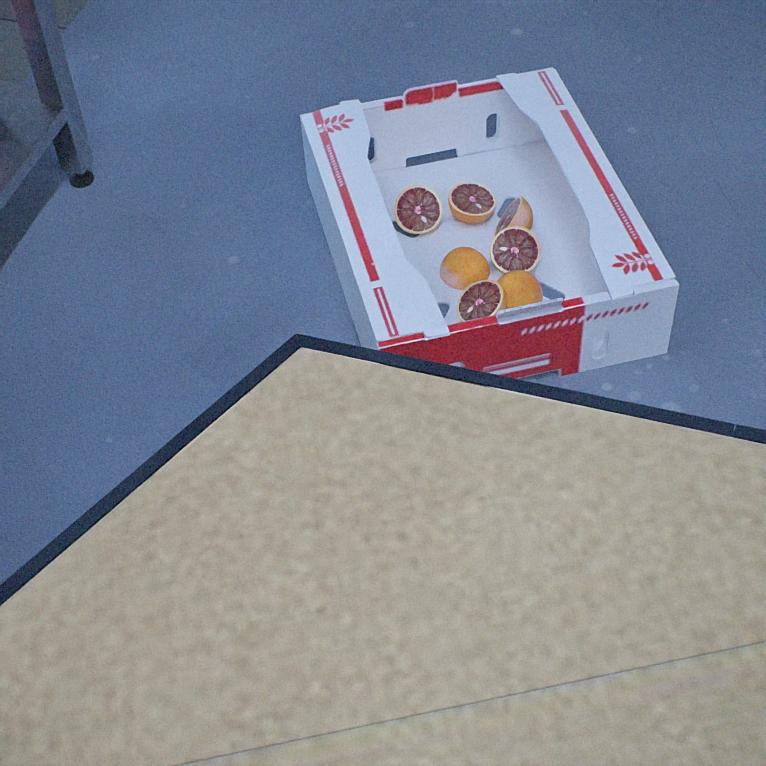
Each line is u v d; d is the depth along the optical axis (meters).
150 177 2.046
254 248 1.925
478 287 1.785
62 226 1.977
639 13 2.289
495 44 2.246
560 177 1.996
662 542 1.112
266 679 1.042
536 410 1.217
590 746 0.991
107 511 1.163
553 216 1.937
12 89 1.948
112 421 1.712
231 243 1.934
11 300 1.874
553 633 1.058
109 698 1.037
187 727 1.017
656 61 2.192
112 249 1.937
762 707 1.007
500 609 1.075
